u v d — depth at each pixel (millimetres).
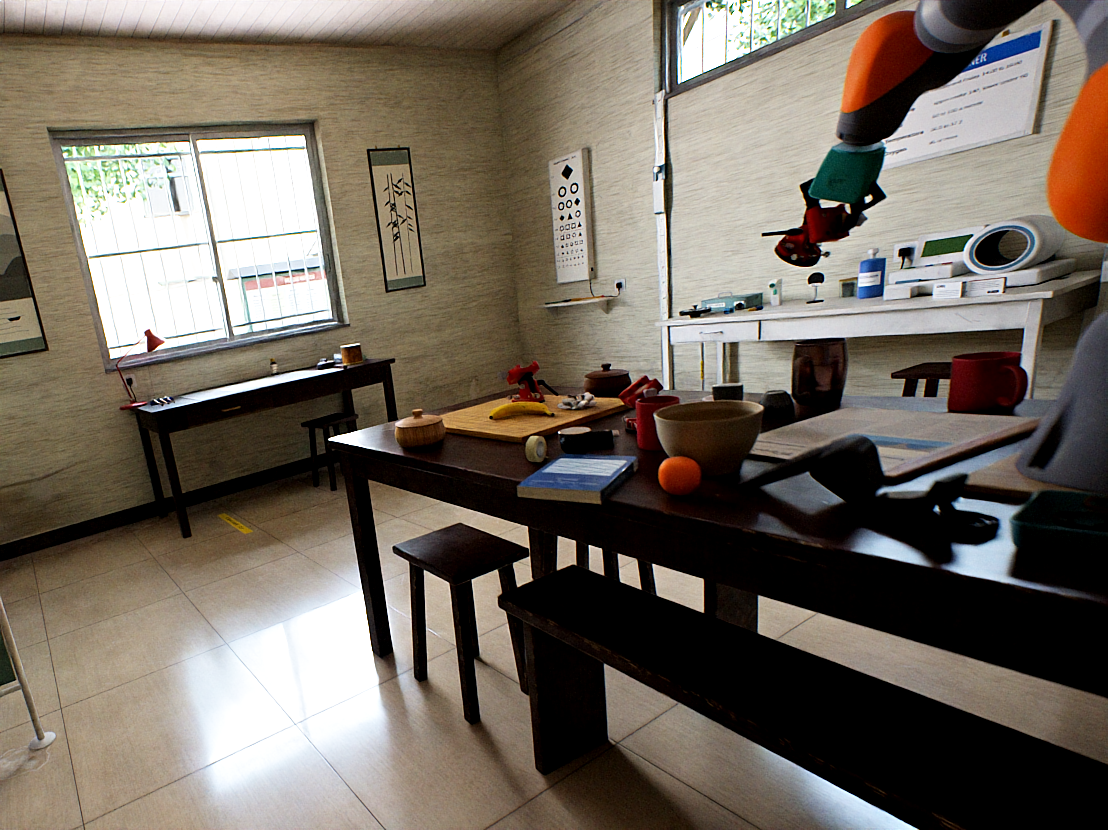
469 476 1352
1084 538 648
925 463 935
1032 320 2368
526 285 5191
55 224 3626
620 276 4414
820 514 852
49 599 3025
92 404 3866
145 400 4012
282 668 2082
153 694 2057
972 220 2857
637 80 3967
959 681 1524
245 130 4128
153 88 3762
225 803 1527
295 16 3738
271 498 4091
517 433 1511
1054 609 614
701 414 1144
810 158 3296
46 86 3504
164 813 1528
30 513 3790
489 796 1411
